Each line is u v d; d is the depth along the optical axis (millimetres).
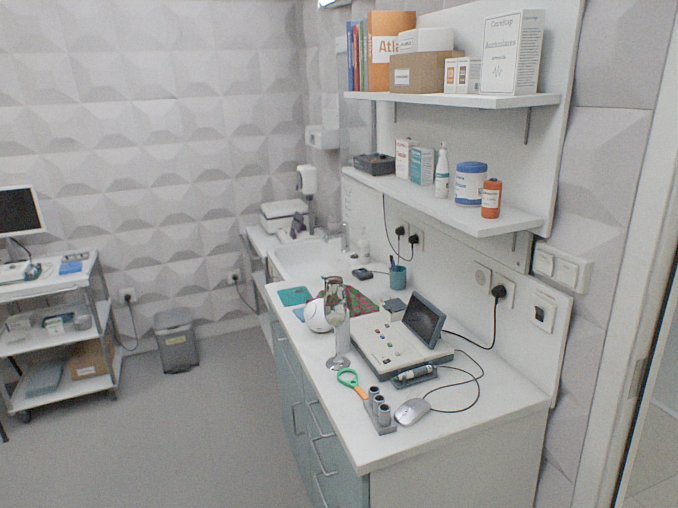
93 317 2316
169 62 2484
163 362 2743
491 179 1080
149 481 2033
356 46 1564
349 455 1045
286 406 1954
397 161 1569
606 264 1004
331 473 1237
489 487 1220
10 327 2406
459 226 1095
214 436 2270
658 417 2273
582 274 1028
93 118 2427
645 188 907
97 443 2262
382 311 1520
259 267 3063
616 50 876
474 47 1228
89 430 2350
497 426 1142
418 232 1682
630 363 1022
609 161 940
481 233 1036
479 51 1212
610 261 996
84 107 2407
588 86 961
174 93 2543
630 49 860
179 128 2612
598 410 1116
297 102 2802
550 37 990
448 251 1526
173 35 2438
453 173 1420
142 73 2427
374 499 1061
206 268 2964
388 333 1408
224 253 2973
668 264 934
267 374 2725
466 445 1121
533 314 1177
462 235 1432
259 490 1963
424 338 1328
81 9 2251
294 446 1933
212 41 2527
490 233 1046
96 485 2027
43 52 2271
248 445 2205
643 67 853
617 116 924
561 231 1096
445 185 1279
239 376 2718
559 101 990
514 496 1280
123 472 2087
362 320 1489
